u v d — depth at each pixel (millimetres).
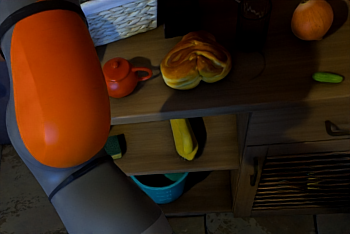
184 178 1471
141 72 1047
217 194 1608
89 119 523
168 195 1557
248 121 1067
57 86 506
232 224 1652
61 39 514
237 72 987
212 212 1601
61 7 527
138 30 1071
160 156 1343
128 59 1069
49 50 509
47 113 513
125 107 1025
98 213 601
